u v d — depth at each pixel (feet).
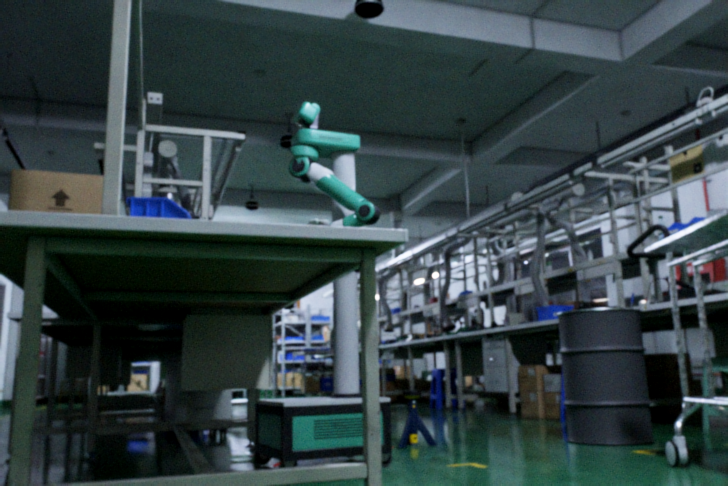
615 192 31.309
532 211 20.848
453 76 22.534
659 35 18.213
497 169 29.775
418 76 22.464
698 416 17.729
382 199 37.833
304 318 51.988
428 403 29.659
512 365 19.470
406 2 17.596
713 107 13.015
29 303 5.247
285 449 8.927
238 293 9.243
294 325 50.035
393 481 8.308
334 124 26.551
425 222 44.198
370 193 36.782
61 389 45.268
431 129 27.376
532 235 24.914
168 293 8.943
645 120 27.010
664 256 10.230
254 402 12.314
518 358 19.837
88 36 19.297
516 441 12.647
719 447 10.883
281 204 35.849
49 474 9.784
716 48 21.001
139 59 10.476
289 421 9.024
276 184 34.591
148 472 9.716
